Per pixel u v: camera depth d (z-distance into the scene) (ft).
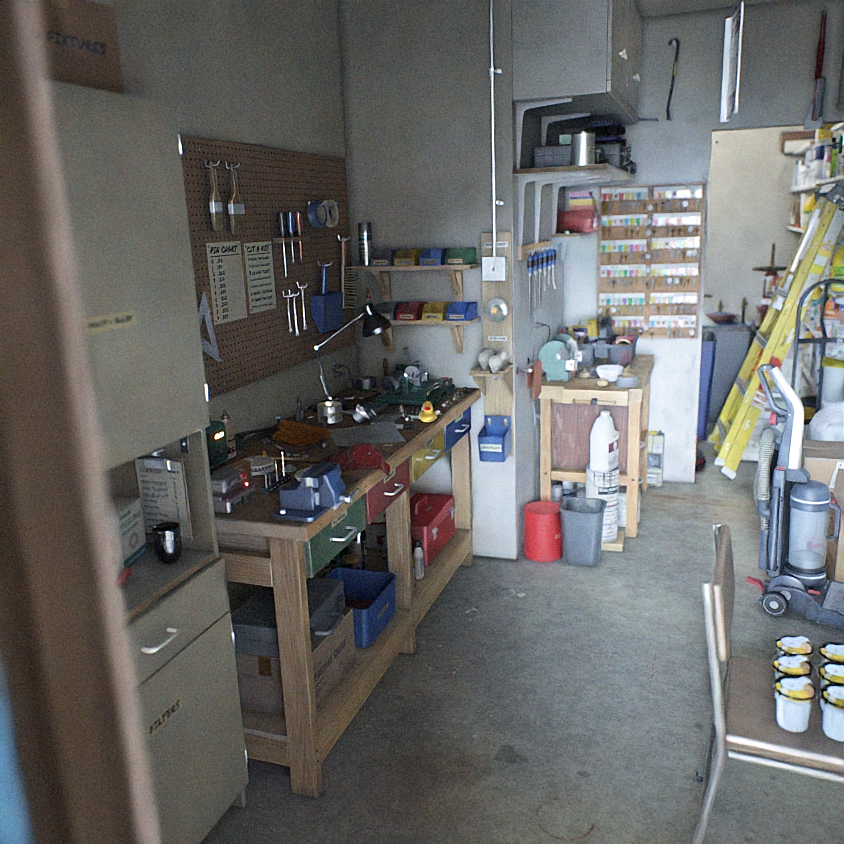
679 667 9.852
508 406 12.366
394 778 8.092
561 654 10.248
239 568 7.454
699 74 14.491
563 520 12.695
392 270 11.940
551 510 12.969
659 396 16.177
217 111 9.016
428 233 12.165
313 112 11.183
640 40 14.651
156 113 5.959
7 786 1.551
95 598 1.984
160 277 6.096
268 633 7.895
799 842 7.077
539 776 8.038
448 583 12.366
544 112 12.736
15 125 1.686
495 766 8.210
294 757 7.814
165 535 6.733
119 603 2.069
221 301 9.145
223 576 7.124
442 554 11.851
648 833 7.247
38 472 1.729
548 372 13.543
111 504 6.846
